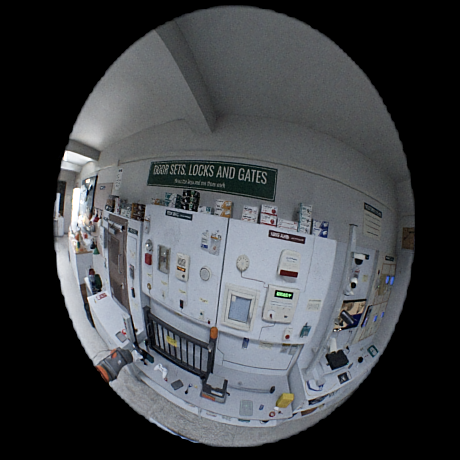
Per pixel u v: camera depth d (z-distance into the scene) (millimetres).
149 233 1079
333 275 912
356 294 848
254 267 916
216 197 1122
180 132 1200
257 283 912
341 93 455
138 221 1086
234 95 860
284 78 592
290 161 991
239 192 1085
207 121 973
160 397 677
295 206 1009
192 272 998
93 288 1069
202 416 584
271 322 889
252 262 919
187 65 485
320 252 833
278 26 210
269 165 1046
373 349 493
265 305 852
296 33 212
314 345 918
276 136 1033
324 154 954
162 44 233
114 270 1190
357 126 614
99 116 679
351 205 906
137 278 1095
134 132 1340
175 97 672
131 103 787
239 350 1049
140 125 1213
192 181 1159
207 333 1104
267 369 996
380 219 808
